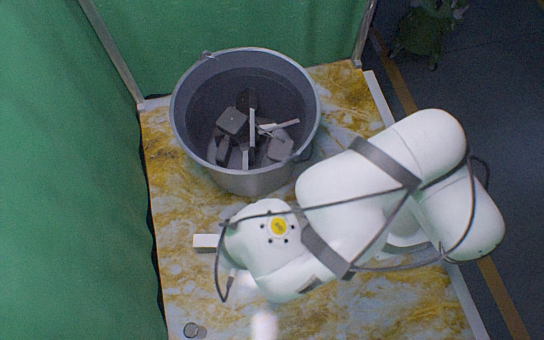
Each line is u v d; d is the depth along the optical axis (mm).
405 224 784
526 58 2241
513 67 2214
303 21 971
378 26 2328
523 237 1809
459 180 485
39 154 480
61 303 438
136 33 883
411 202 705
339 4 952
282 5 921
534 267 1753
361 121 1066
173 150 1023
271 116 1044
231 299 872
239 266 507
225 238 496
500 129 2046
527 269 1749
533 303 1689
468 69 2204
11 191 398
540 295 1704
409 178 422
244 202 967
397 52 2188
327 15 981
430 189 495
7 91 439
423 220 689
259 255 440
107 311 561
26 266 398
